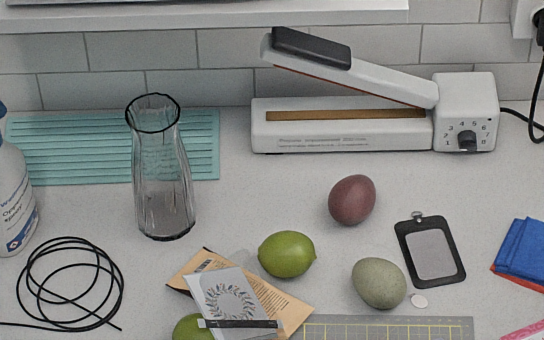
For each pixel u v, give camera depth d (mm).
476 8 1760
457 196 1784
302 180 1808
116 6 1449
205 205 1784
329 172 1816
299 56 1705
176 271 1715
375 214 1768
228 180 1811
